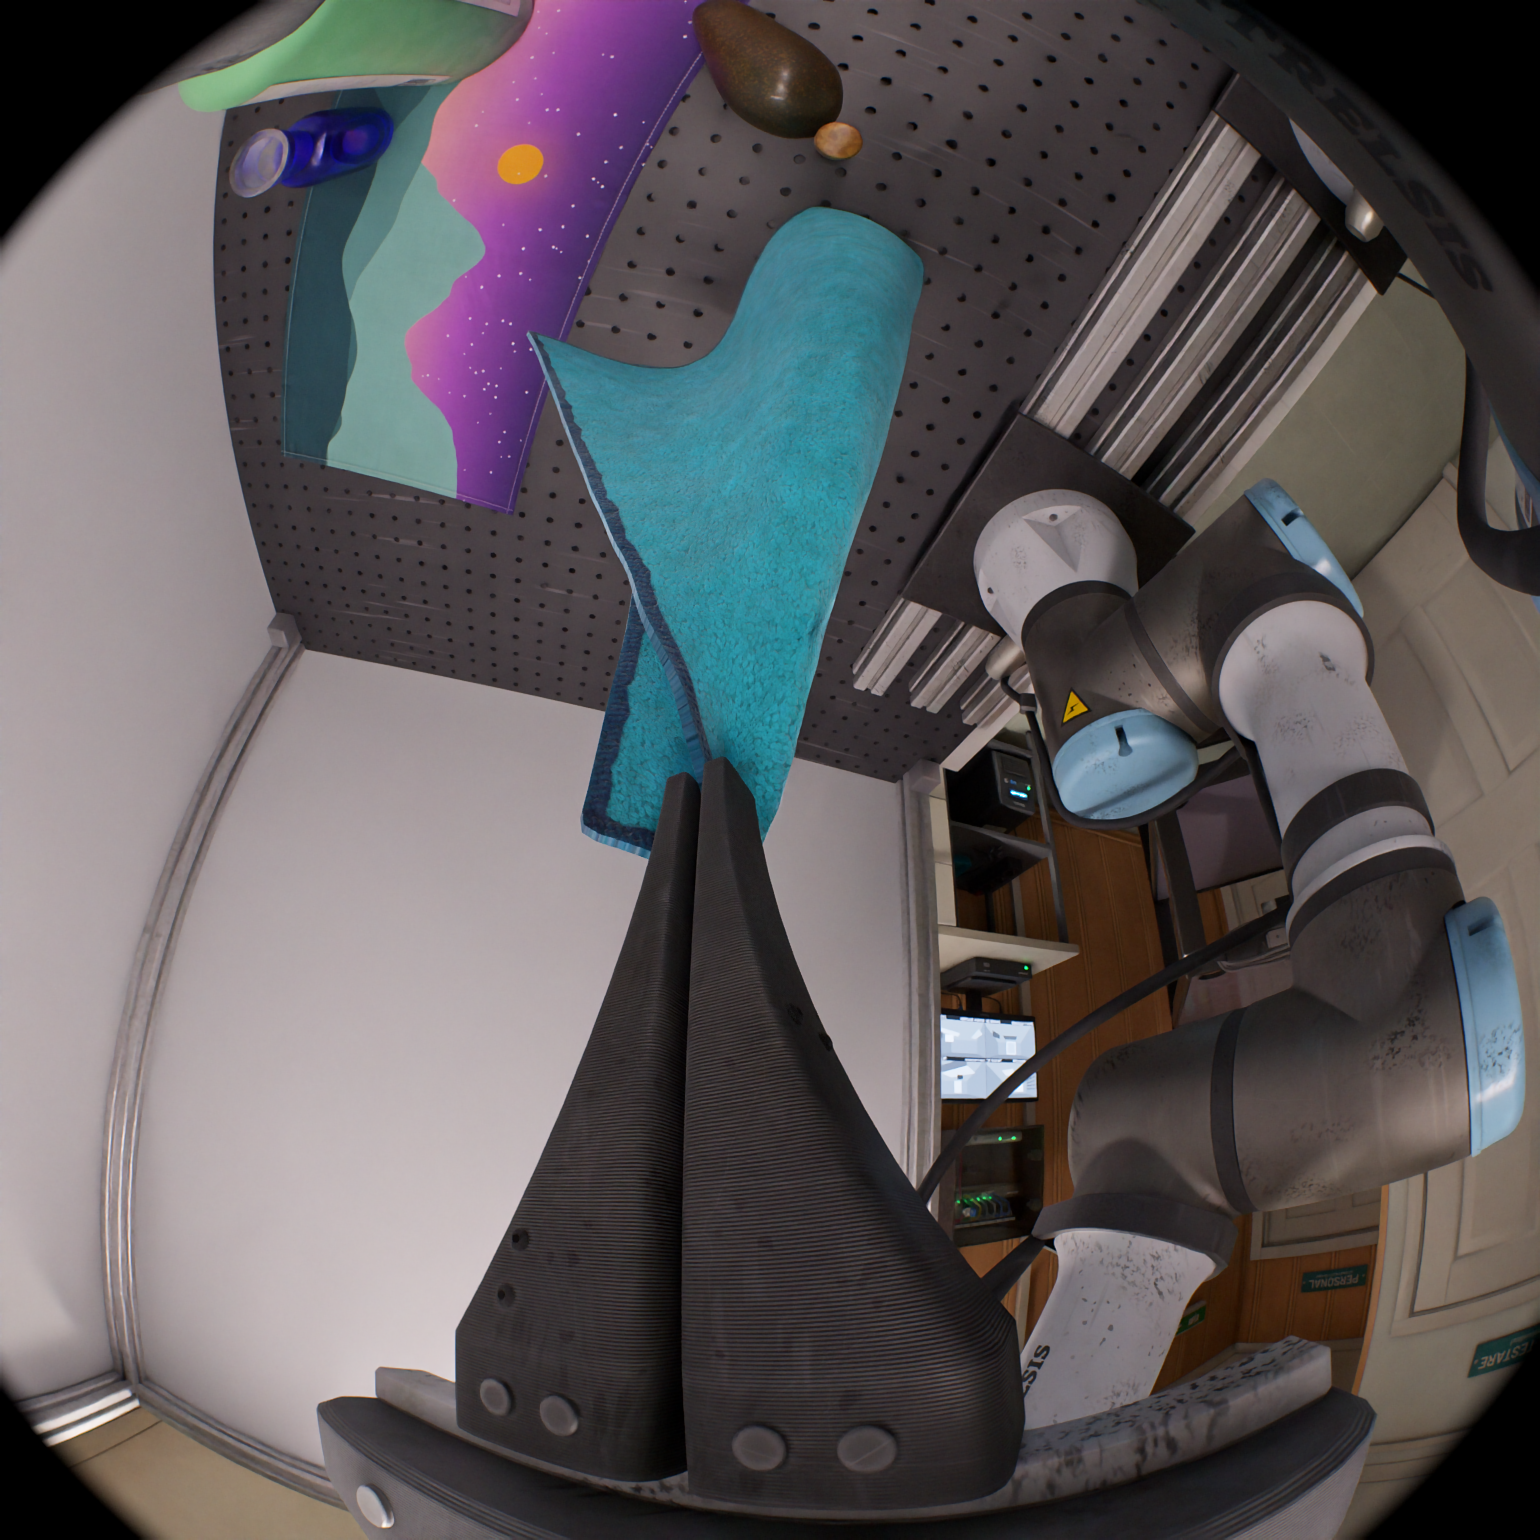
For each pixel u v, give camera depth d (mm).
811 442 129
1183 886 996
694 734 94
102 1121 260
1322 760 147
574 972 531
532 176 205
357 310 265
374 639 573
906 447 381
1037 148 167
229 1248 290
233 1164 333
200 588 373
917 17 98
